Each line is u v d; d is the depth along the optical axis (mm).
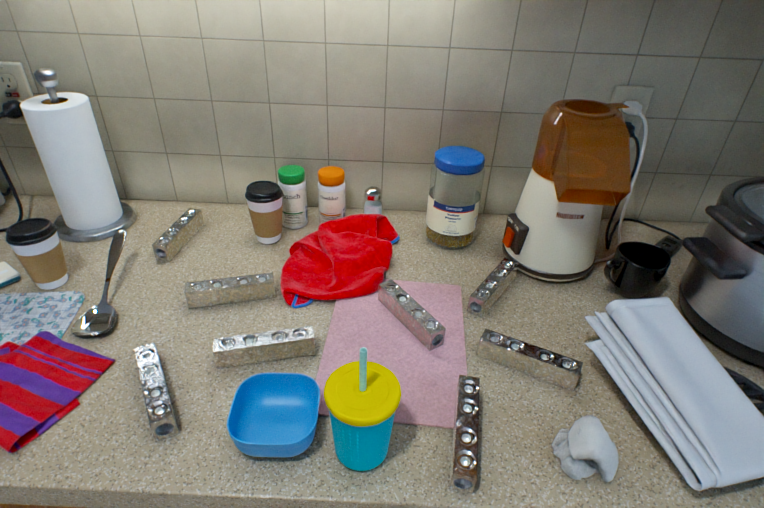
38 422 566
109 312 734
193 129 945
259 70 879
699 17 811
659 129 920
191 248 893
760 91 876
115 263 773
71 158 834
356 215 929
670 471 554
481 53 852
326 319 746
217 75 886
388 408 485
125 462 542
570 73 867
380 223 933
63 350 669
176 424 574
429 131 934
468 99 898
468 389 608
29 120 797
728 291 669
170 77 891
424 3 811
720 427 540
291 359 677
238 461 548
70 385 622
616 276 795
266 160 978
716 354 710
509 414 612
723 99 885
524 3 807
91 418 588
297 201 925
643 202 1007
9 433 544
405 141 947
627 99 885
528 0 804
